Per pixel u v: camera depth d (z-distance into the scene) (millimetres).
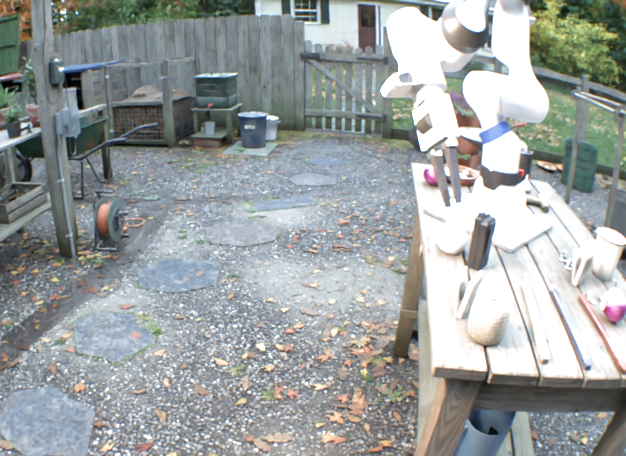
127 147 5562
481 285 863
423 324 1705
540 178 4295
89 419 1691
